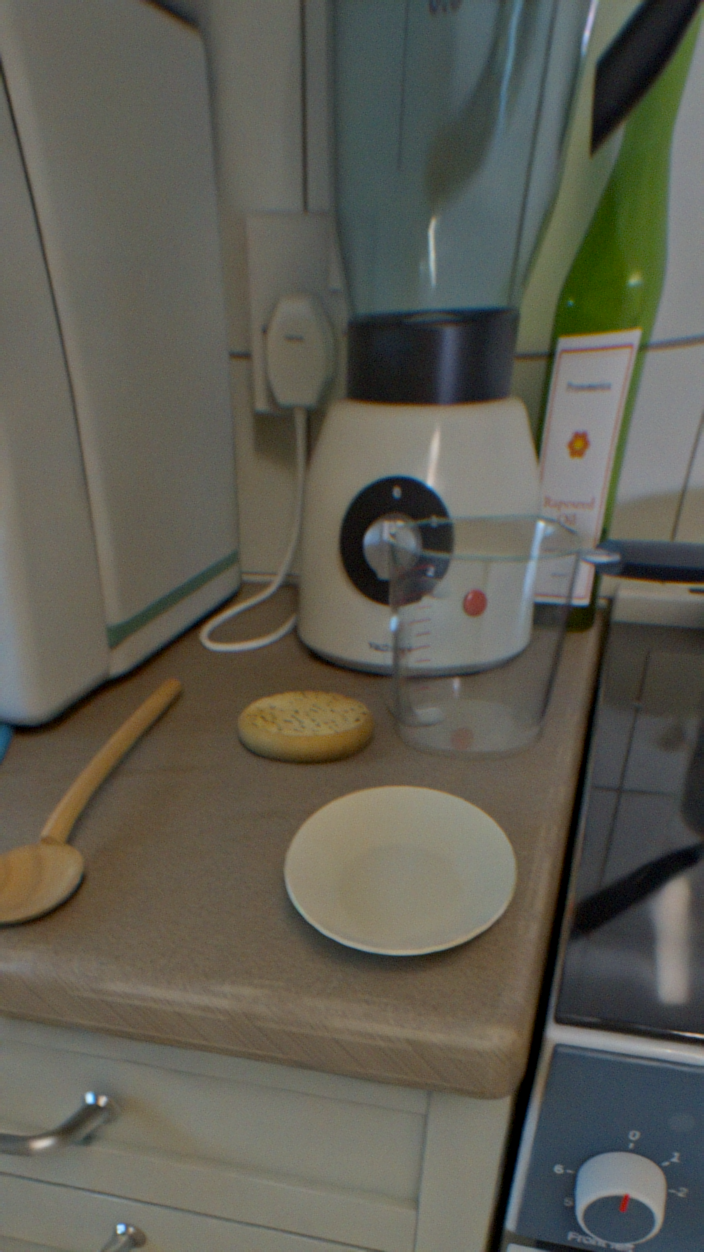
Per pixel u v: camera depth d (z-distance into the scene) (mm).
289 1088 437
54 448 490
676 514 711
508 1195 538
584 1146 379
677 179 627
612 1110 363
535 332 668
